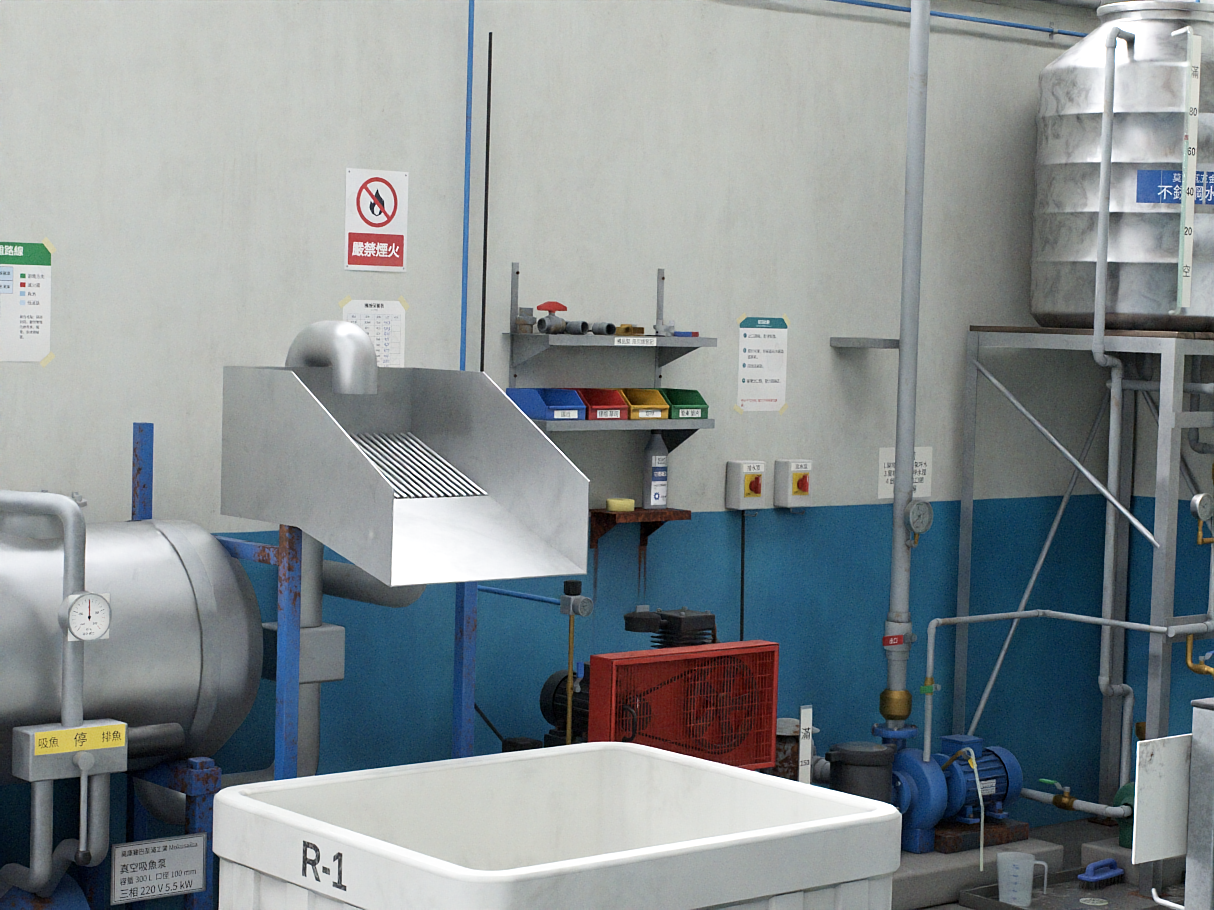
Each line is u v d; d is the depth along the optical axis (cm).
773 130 773.6
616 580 743.6
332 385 599.3
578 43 720.6
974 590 849.6
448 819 572.0
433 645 700.6
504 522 589.4
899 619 781.9
